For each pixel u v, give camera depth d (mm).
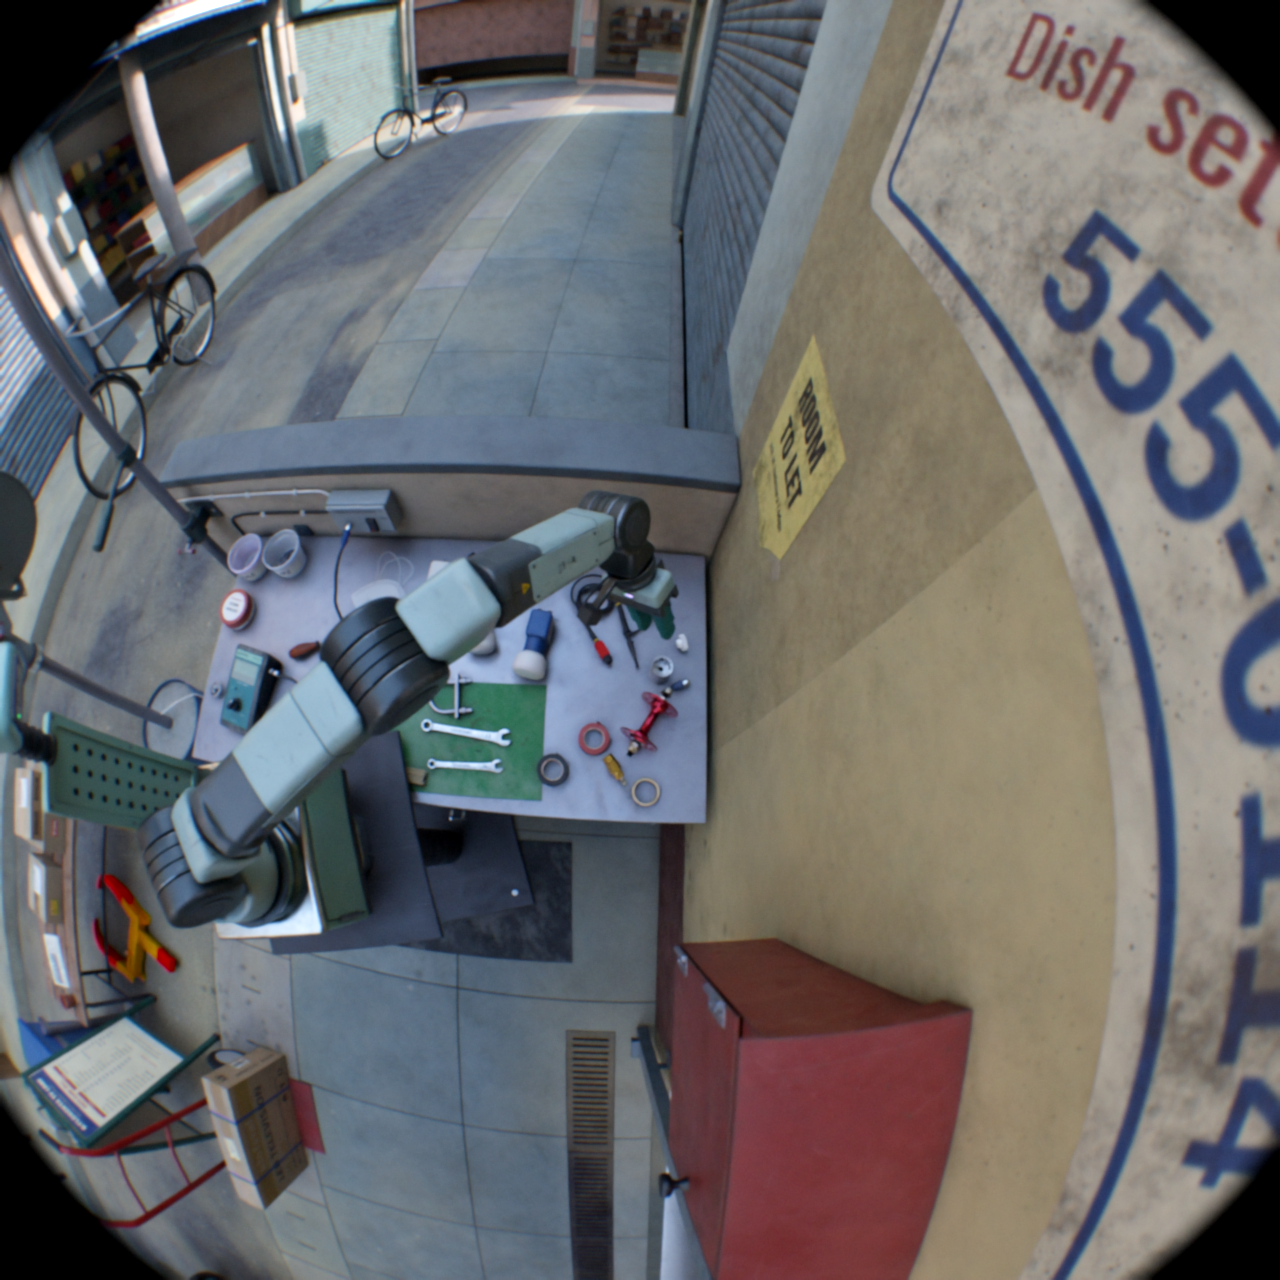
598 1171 1088
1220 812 92
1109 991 118
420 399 2141
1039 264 171
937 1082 185
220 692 807
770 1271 136
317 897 504
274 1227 601
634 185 3450
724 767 850
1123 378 138
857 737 405
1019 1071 147
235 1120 649
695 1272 874
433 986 1297
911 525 339
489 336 2358
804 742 520
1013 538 231
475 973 1338
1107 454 157
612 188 3375
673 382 2344
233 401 2056
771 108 839
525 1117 1152
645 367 2366
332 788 653
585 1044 1292
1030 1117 123
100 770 320
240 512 871
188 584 1650
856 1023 218
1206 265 69
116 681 1424
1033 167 143
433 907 723
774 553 660
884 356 364
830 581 483
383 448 796
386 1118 1054
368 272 2589
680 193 2852
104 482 1732
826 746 465
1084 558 178
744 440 845
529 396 2205
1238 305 62
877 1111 184
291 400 2082
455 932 1377
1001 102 137
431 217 2966
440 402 2143
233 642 861
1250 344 64
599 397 2246
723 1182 217
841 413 457
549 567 505
